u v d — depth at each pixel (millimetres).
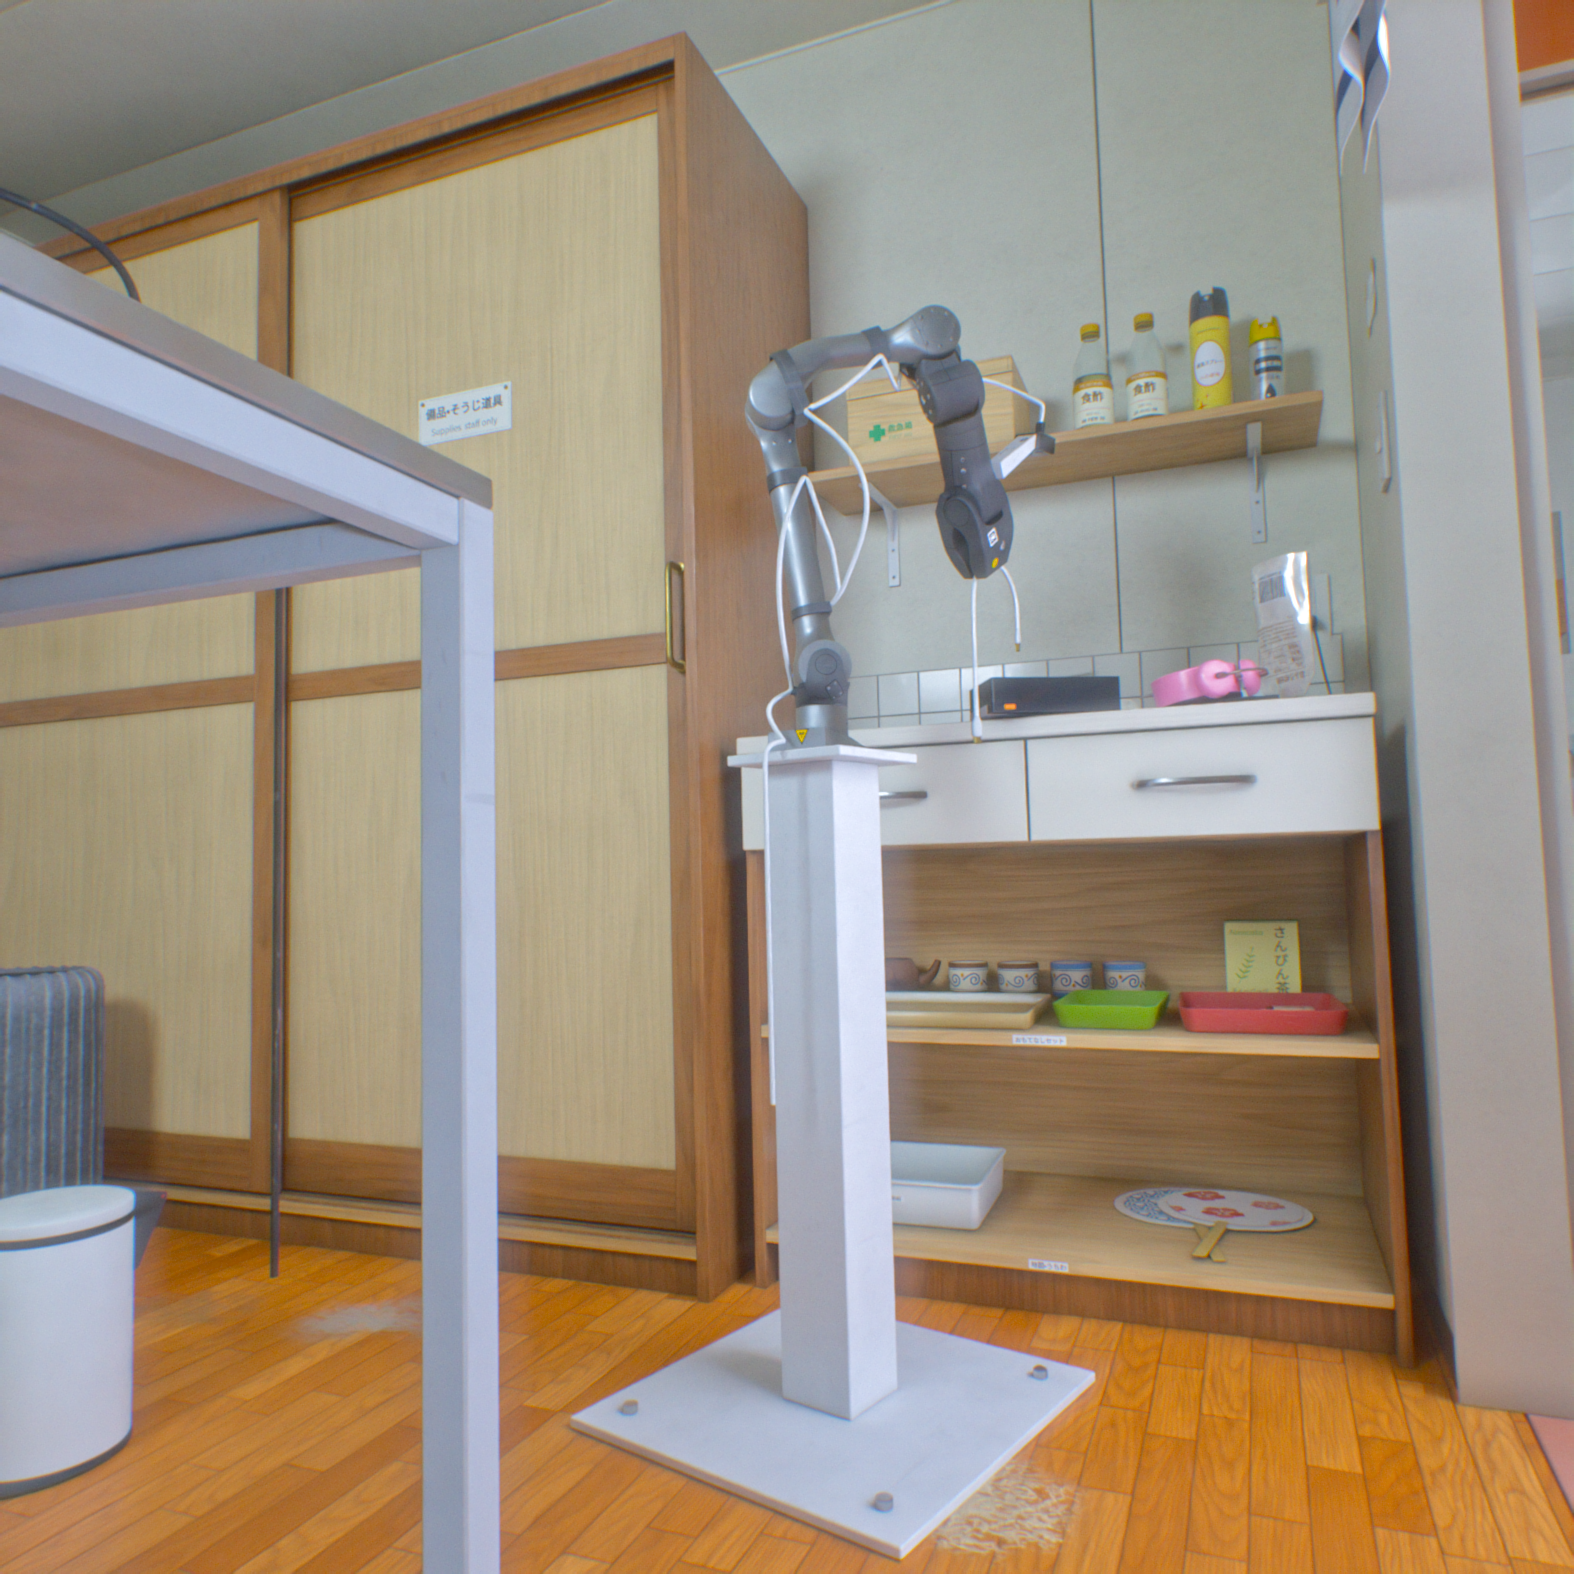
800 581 1431
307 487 464
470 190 2072
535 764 1948
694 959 1759
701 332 1863
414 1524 1149
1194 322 1939
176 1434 1349
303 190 2205
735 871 1879
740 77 2451
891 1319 1390
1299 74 2026
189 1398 1442
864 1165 1366
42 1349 1250
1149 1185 1968
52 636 2372
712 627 1845
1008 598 2167
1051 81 2194
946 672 2195
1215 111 2076
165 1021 2189
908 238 2285
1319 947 1920
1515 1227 1332
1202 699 1583
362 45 2365
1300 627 1635
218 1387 1472
